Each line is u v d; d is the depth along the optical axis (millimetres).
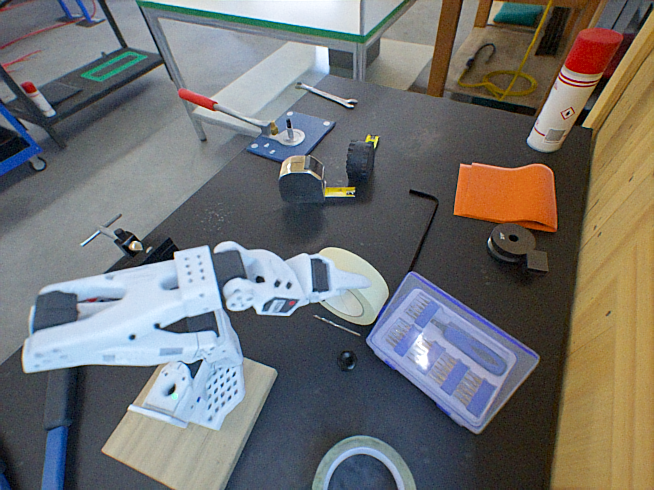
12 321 1553
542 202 571
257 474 373
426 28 3414
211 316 341
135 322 255
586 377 381
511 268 523
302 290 331
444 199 623
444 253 547
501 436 384
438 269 528
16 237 1881
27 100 2093
